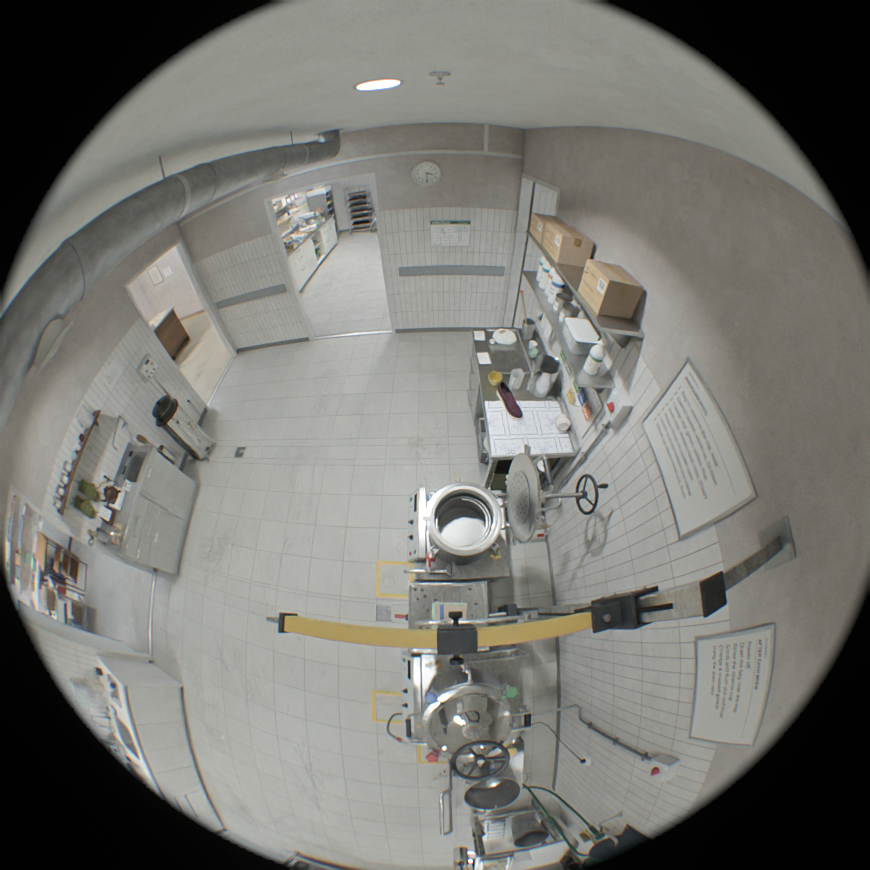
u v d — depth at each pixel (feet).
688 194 1.511
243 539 7.175
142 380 6.236
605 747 2.152
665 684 1.797
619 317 3.311
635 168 2.142
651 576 2.854
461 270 9.783
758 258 0.989
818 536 0.536
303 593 6.428
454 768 1.453
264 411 10.009
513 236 8.577
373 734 4.222
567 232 3.949
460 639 1.528
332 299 14.524
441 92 1.881
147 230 1.100
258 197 6.435
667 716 1.416
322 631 1.607
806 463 0.811
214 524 7.361
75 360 3.000
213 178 1.576
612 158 2.494
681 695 1.425
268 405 10.176
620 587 3.547
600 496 4.559
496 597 6.444
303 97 1.239
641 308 3.102
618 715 2.360
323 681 5.045
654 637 2.411
